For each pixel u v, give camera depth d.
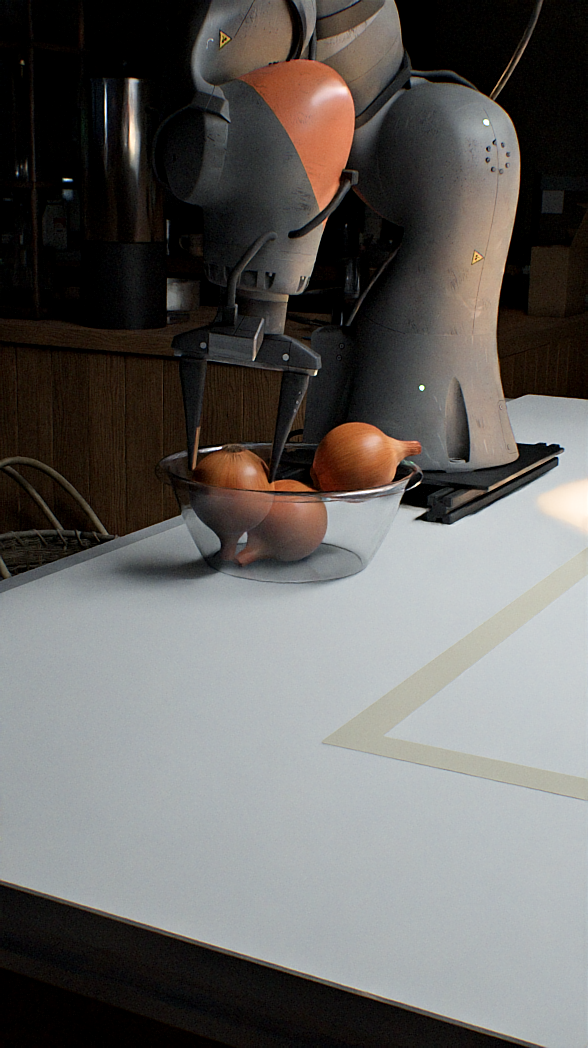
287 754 0.913
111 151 3.193
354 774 0.884
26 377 3.396
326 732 0.951
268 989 0.671
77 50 3.463
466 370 1.650
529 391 3.968
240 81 1.207
